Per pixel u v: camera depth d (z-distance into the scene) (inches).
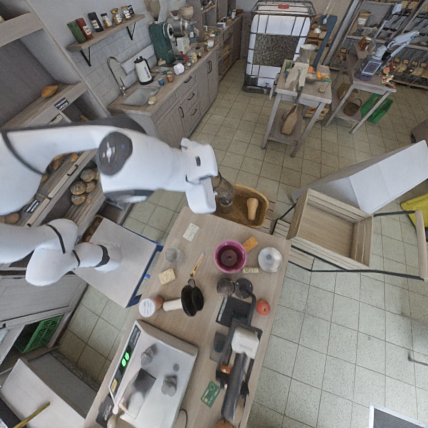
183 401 19.31
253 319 23.65
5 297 32.29
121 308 56.03
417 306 48.58
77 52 40.04
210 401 19.15
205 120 100.15
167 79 61.43
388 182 39.50
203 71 76.72
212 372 20.77
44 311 42.65
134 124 10.29
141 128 10.90
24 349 41.32
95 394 41.69
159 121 59.15
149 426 15.76
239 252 26.21
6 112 30.87
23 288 35.79
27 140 7.66
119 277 29.09
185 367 18.44
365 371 42.40
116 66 52.74
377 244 59.80
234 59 133.24
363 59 65.11
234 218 44.41
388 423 36.18
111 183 8.77
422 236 24.96
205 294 25.82
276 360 46.29
